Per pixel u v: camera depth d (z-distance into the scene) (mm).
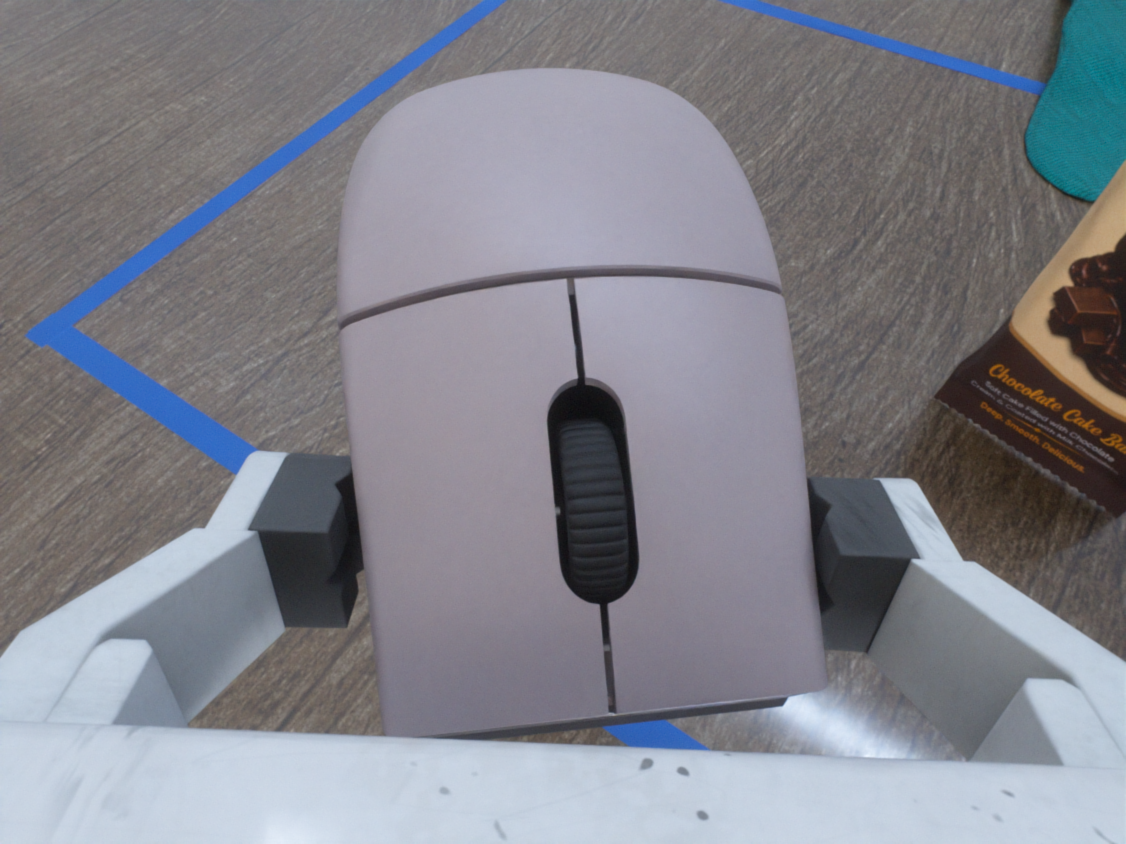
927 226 361
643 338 89
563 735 234
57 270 358
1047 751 66
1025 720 69
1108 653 74
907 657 90
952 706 86
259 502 90
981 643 80
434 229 95
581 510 82
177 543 83
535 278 92
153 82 447
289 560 89
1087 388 242
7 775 52
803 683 88
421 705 85
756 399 92
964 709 84
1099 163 380
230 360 323
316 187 388
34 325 338
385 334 93
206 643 84
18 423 307
